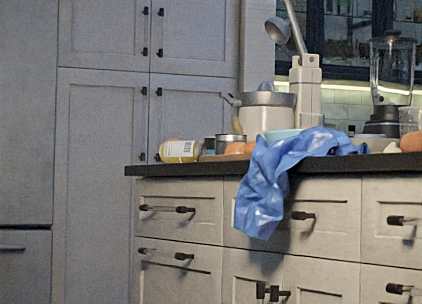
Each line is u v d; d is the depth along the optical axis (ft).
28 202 14.125
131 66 15.215
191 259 9.295
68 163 14.865
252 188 7.770
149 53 15.319
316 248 7.381
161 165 9.784
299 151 7.644
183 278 9.499
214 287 8.851
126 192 15.160
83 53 14.963
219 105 15.717
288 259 7.733
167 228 9.810
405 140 7.032
